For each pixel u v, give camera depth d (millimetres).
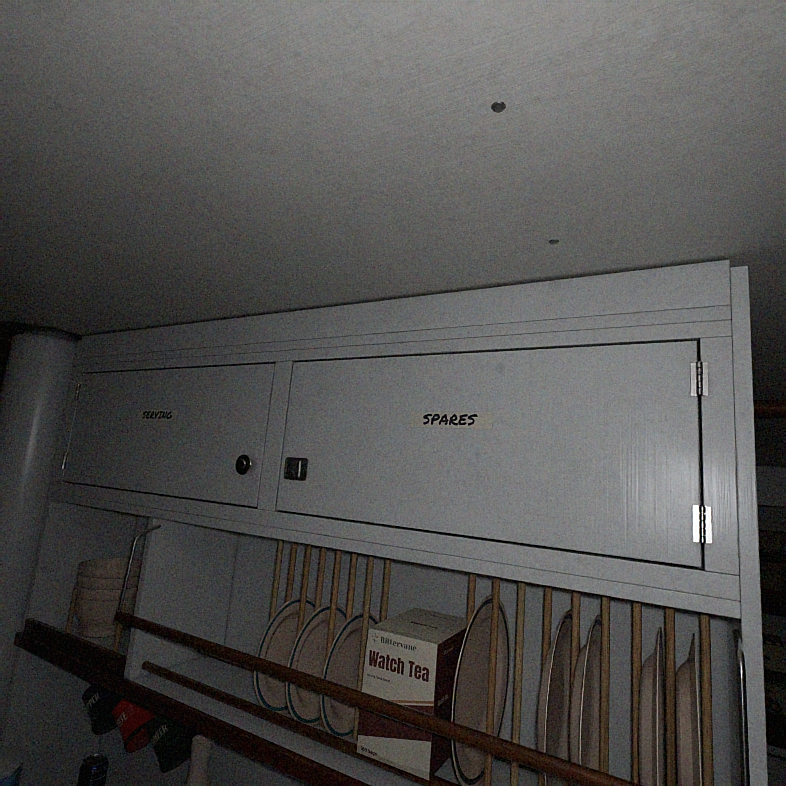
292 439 876
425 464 744
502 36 346
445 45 357
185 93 425
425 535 723
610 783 516
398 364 799
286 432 885
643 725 572
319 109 430
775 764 1581
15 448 1211
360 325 850
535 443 671
